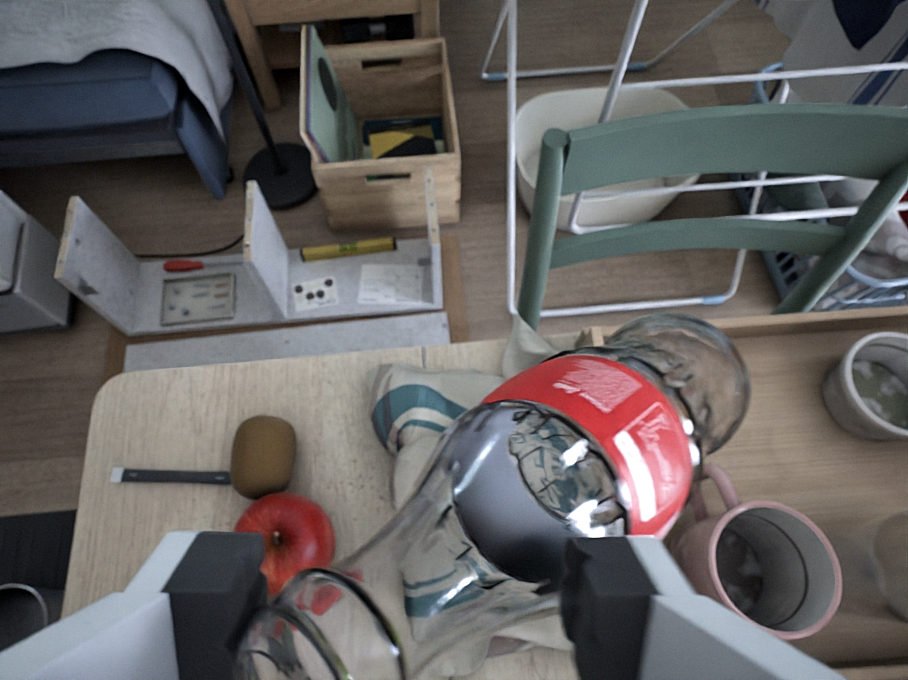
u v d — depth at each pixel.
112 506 0.479
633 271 1.404
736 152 0.564
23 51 1.083
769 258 1.378
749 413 0.497
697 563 0.382
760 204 1.424
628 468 0.113
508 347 0.519
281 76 1.666
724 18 1.738
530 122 1.442
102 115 1.161
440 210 1.411
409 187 1.320
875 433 0.463
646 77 1.648
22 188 1.523
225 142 1.335
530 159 1.532
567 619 0.095
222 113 1.463
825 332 0.525
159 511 0.477
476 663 0.421
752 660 0.069
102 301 1.224
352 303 1.357
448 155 1.245
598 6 1.764
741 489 0.472
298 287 1.370
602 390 0.124
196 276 1.370
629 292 1.382
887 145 0.543
